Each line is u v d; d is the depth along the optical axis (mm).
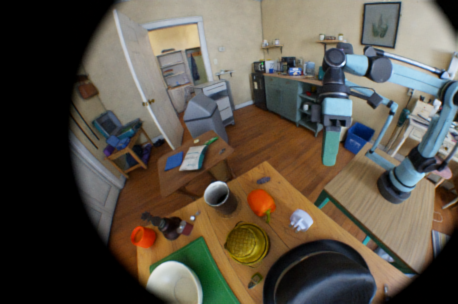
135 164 1197
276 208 330
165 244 194
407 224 225
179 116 2747
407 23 571
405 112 775
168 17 1070
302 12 1392
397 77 179
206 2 1288
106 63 737
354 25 1002
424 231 178
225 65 2157
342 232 243
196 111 1115
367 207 327
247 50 2287
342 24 1101
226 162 721
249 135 1884
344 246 206
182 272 137
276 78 1871
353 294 80
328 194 415
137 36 735
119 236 434
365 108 1397
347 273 106
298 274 134
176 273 130
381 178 378
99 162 641
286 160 1419
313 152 1504
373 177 429
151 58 1130
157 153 1519
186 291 106
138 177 1075
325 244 223
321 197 466
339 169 1236
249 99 2937
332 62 191
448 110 130
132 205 741
